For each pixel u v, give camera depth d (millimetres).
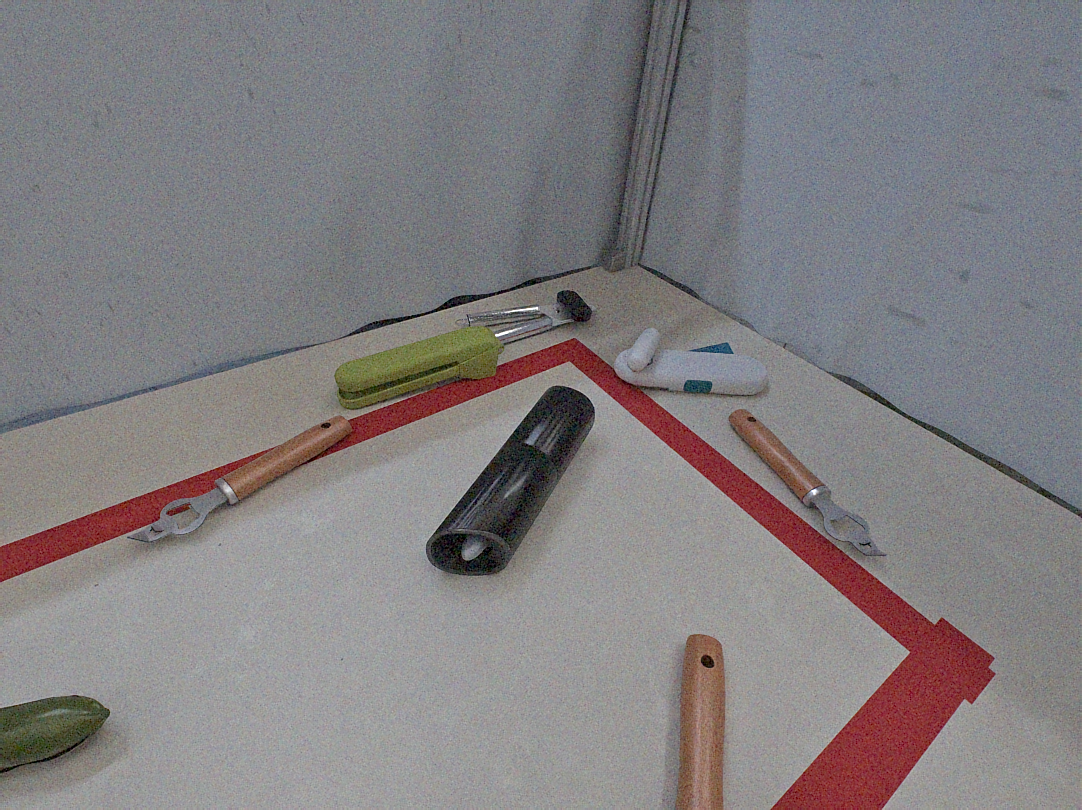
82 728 310
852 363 667
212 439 536
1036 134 463
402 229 659
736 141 694
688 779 315
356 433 553
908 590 445
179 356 594
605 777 331
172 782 317
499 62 616
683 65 713
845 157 584
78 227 479
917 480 544
